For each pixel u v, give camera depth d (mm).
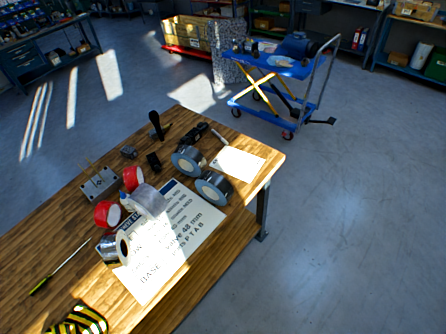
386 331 1202
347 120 2504
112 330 633
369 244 1582
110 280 741
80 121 2886
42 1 3616
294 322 1304
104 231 869
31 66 3536
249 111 2388
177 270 759
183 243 821
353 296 1363
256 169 1025
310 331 1259
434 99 2727
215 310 1389
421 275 1385
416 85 2971
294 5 3317
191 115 1315
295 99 2430
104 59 4298
